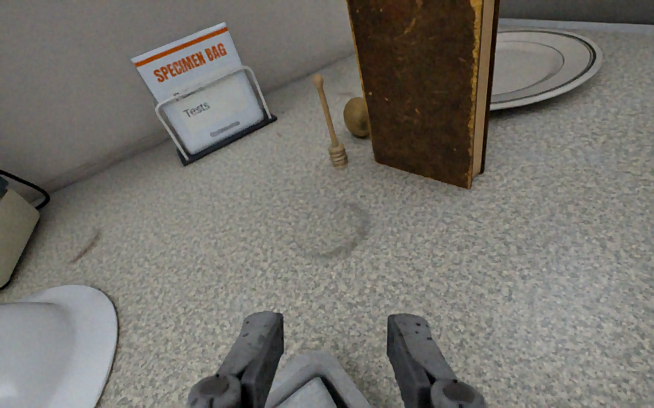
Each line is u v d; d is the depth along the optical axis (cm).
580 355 18.0
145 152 57.8
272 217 34.3
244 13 56.3
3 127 48.3
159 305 29.0
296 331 23.6
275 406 18.4
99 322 28.4
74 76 49.4
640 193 24.8
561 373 17.6
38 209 51.3
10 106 47.6
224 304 27.2
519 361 18.5
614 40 44.0
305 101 56.2
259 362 8.5
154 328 27.2
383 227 29.1
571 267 21.8
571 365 17.7
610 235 22.8
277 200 36.4
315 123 48.7
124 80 52.7
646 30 45.3
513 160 31.3
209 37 43.6
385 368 20.1
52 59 47.3
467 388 7.3
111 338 27.0
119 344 26.9
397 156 33.6
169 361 24.4
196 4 52.3
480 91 25.0
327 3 62.2
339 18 64.8
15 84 46.7
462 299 22.1
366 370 20.3
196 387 7.4
